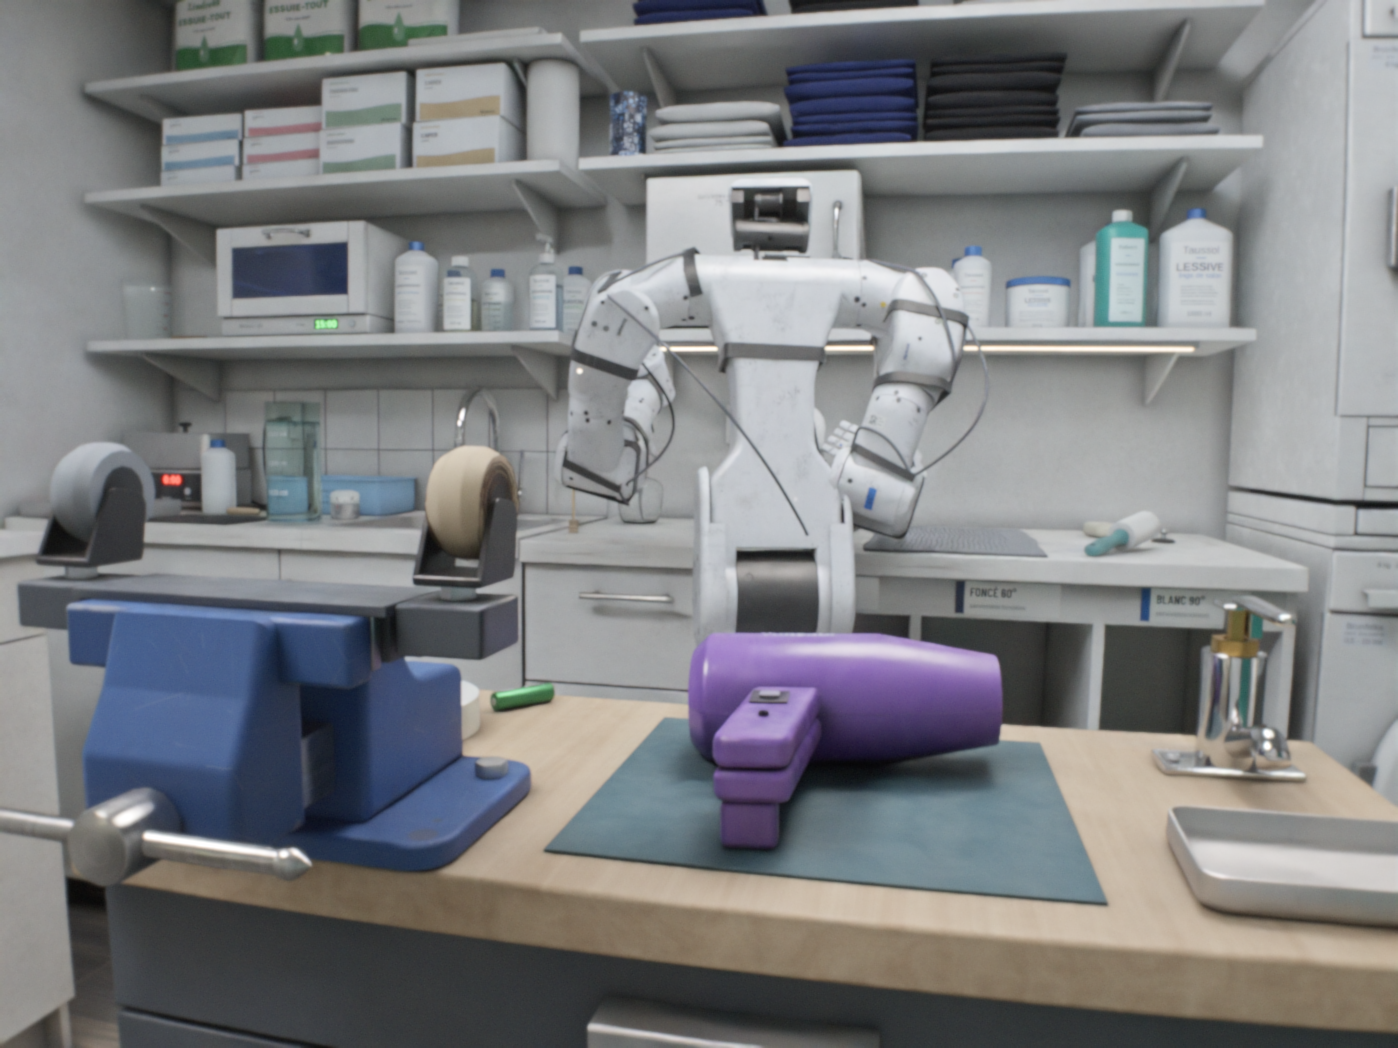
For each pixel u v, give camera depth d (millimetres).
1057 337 1796
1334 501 1953
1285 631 1534
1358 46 1433
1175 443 2066
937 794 552
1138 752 635
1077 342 1818
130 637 397
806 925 411
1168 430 2067
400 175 2036
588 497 2334
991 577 1584
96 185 2272
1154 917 408
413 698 505
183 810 376
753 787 466
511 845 479
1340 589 1499
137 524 475
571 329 2202
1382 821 466
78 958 1946
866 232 2163
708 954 421
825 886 439
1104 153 1774
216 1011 502
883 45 1930
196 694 386
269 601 410
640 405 1716
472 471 411
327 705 464
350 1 2167
